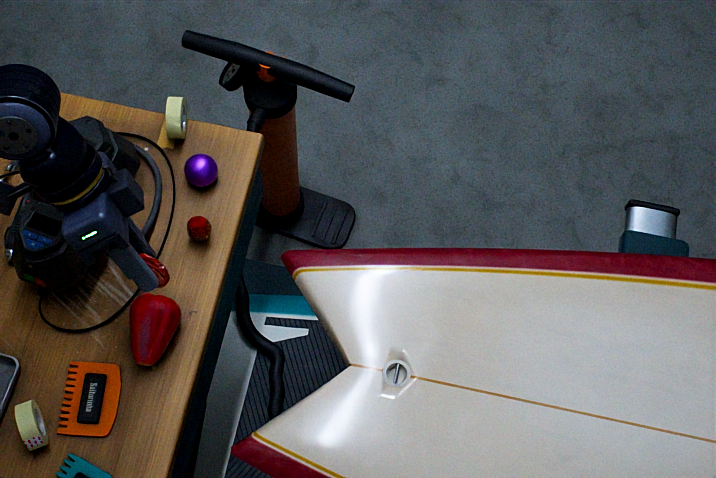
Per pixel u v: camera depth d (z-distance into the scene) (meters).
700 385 1.109
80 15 2.344
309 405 1.088
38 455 1.127
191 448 1.271
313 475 1.066
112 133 1.169
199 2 2.371
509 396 1.095
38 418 1.126
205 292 1.210
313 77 1.594
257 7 2.371
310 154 2.225
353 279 1.148
